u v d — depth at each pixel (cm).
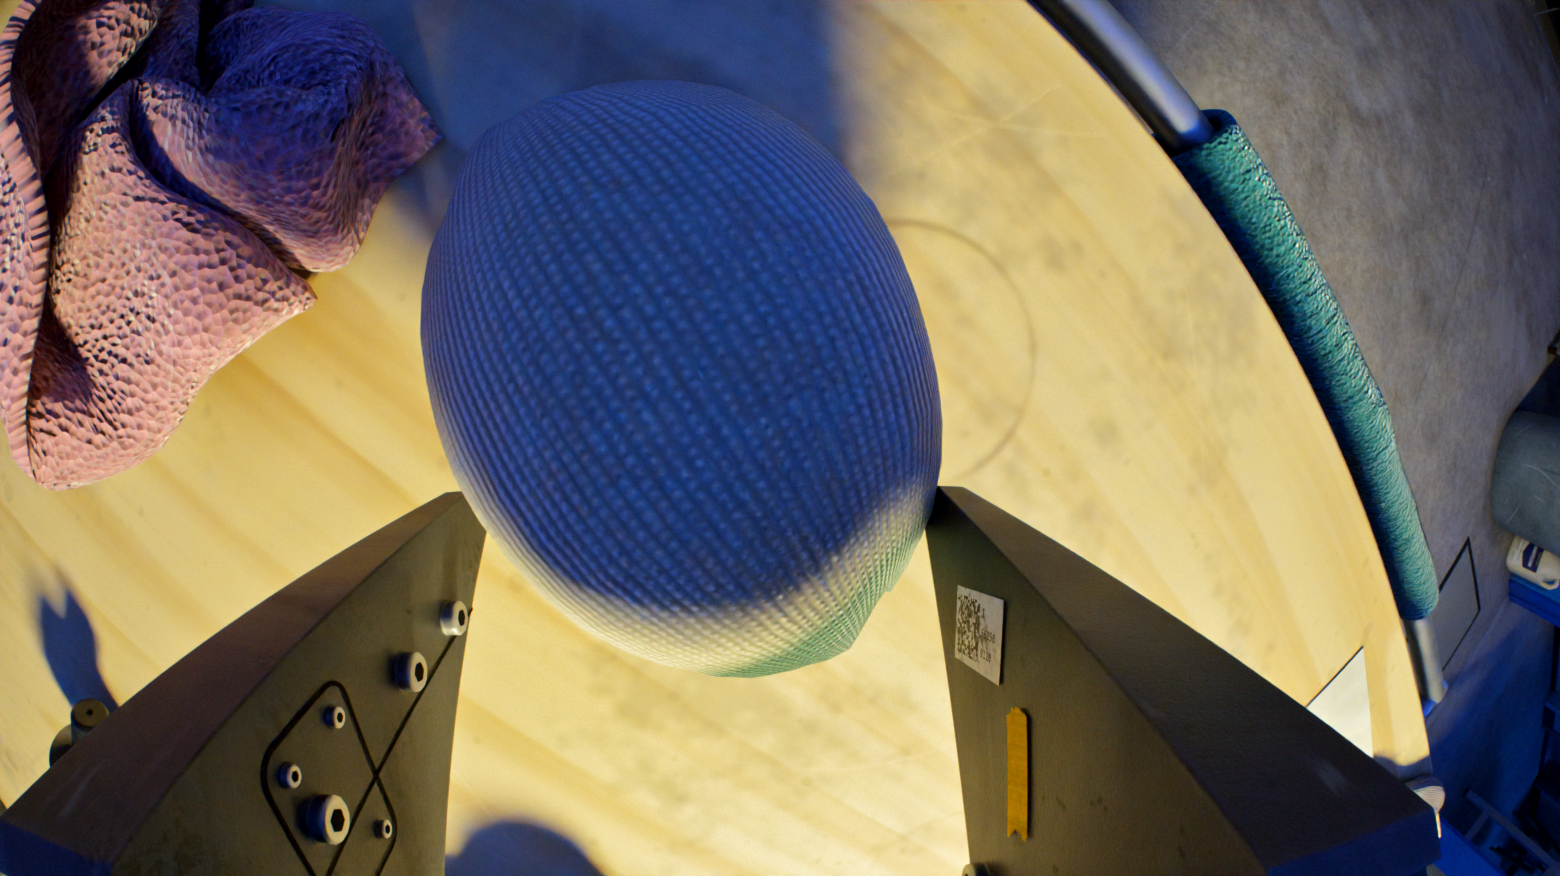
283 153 6.3
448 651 9.3
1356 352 22.2
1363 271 102.0
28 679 11.1
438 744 8.8
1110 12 15.5
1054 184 12.7
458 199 6.7
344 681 6.2
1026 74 11.3
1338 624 20.4
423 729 8.3
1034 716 7.5
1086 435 15.5
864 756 18.3
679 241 6.5
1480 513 142.1
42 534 9.8
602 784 17.1
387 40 8.2
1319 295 20.8
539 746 16.3
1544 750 258.1
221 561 12.3
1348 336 21.8
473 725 15.7
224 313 7.6
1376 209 95.6
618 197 6.2
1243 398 15.8
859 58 10.8
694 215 6.4
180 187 5.6
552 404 7.0
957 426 14.8
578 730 16.3
